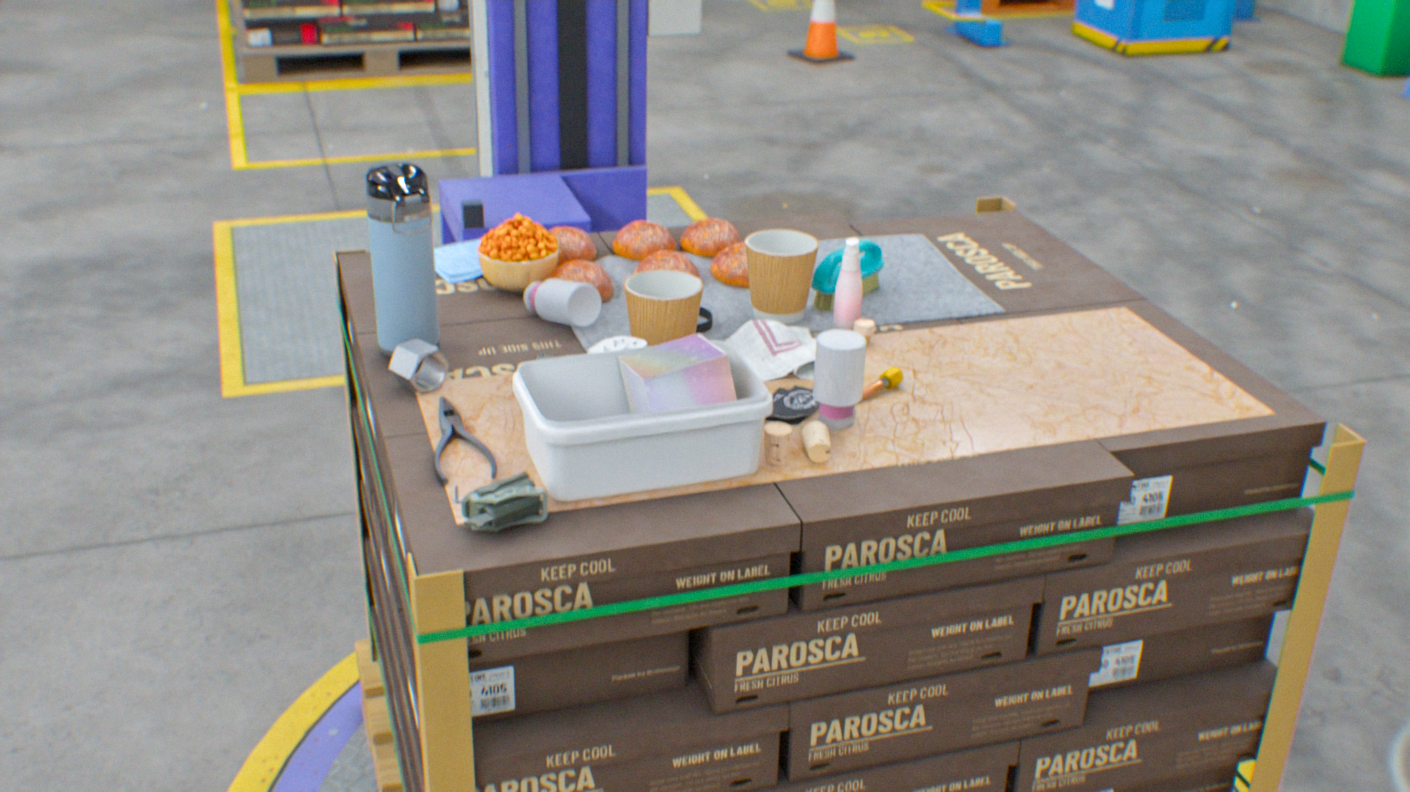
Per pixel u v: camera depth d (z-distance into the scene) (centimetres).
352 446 241.9
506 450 176.0
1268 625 202.5
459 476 170.1
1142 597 184.8
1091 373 199.3
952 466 175.3
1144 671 199.0
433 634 154.2
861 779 183.0
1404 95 689.9
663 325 192.2
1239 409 190.7
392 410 184.6
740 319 210.9
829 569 167.8
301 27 662.0
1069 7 844.0
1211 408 190.7
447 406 183.0
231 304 437.8
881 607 171.7
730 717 172.2
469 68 684.6
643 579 160.8
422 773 180.2
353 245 482.6
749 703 172.9
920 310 216.4
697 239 232.6
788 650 171.2
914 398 191.2
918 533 169.4
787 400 188.0
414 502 164.8
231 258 470.6
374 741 244.0
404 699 197.0
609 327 208.1
